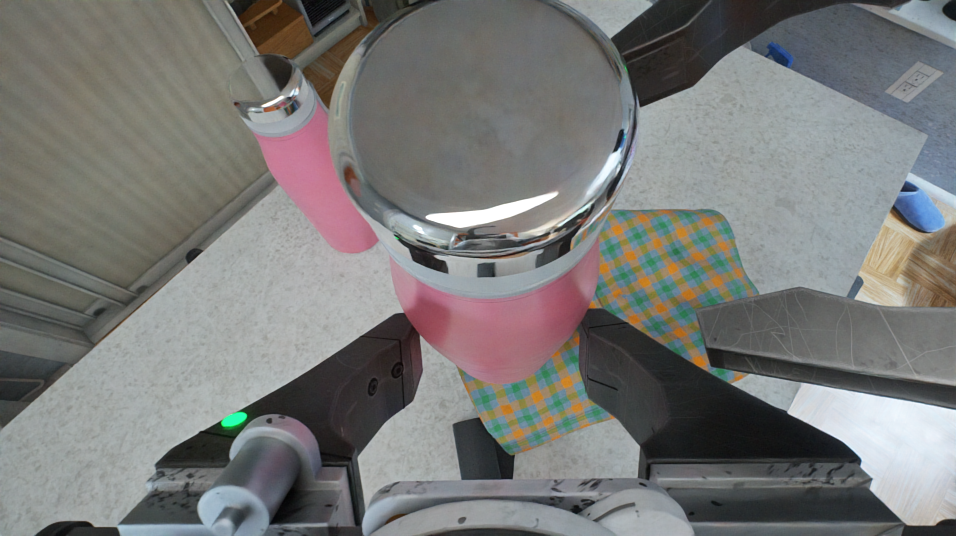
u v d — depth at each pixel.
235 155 1.313
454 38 0.072
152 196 1.185
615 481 0.068
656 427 0.115
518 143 0.066
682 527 0.062
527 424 0.367
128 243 1.212
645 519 0.062
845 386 0.096
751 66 0.583
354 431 0.125
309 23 1.597
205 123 1.179
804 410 1.181
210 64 1.097
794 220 0.493
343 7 1.669
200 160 1.232
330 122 0.071
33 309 1.154
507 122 0.067
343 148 0.068
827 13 1.272
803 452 0.087
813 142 0.534
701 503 0.080
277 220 0.504
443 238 0.063
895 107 1.333
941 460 1.129
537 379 0.362
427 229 0.063
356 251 0.476
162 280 1.355
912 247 1.361
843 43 1.300
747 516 0.077
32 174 0.942
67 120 0.933
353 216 0.418
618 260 0.411
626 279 0.408
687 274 0.396
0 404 1.059
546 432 0.377
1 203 0.929
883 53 1.255
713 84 0.572
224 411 0.423
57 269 1.104
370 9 1.816
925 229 1.358
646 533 0.062
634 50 0.129
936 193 1.418
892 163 0.520
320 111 0.330
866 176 0.514
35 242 1.026
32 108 0.876
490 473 0.357
